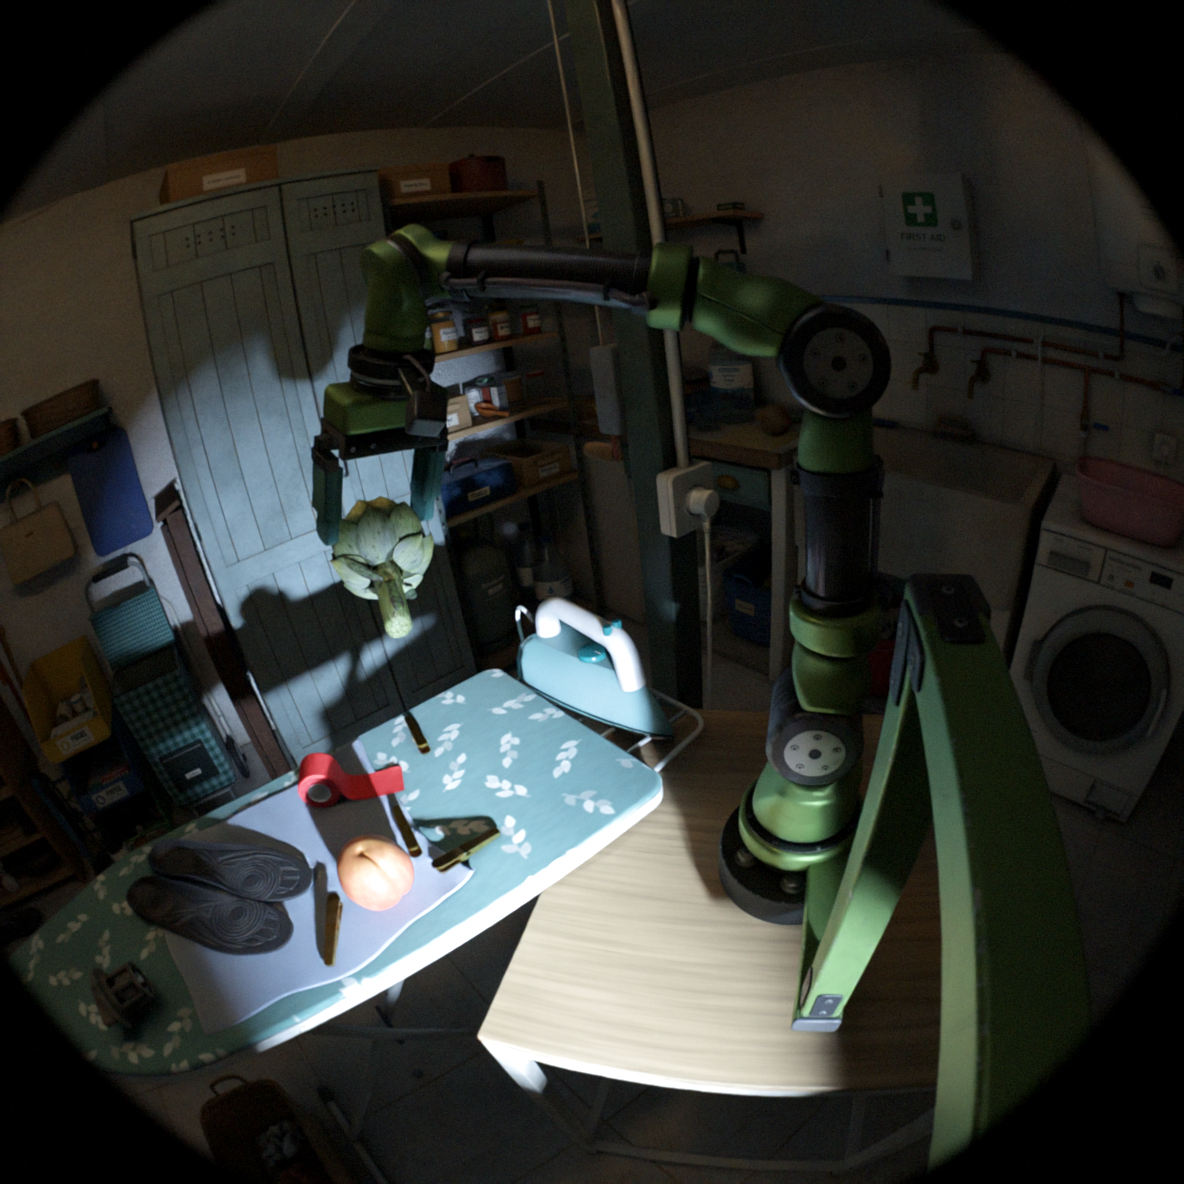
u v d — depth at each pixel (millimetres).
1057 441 1524
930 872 541
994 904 95
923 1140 678
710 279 344
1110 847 1154
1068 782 1353
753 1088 380
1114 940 895
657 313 361
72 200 1214
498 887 589
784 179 1903
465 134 2113
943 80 1207
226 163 1289
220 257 1326
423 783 748
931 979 424
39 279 1247
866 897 277
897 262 1624
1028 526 1274
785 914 524
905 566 1616
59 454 1493
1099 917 981
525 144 2305
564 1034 458
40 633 1584
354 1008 1209
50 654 1603
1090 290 1214
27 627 1541
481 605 2466
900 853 256
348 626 1955
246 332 1463
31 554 1427
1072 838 1248
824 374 343
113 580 1765
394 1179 767
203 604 1640
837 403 350
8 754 1347
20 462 1405
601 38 526
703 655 2479
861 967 313
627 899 601
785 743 477
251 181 1370
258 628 1737
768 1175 720
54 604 1610
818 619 429
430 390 386
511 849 637
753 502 1989
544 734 813
